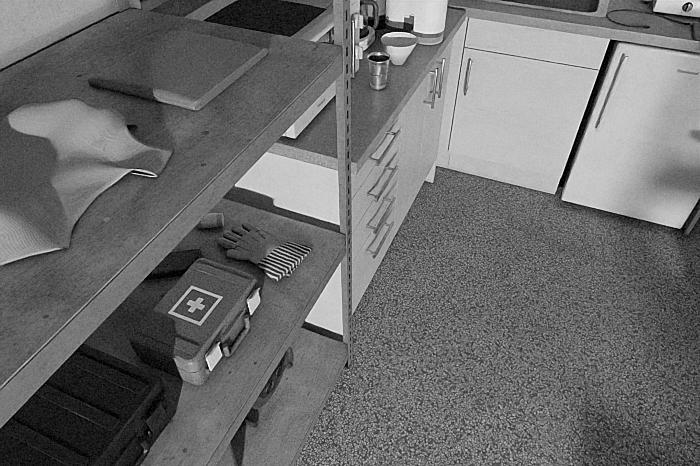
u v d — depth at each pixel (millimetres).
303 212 1567
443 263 2316
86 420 955
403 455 1694
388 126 1529
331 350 1871
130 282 657
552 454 1695
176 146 830
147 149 811
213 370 1166
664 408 1809
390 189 1927
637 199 2396
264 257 1398
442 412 1802
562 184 2724
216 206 1589
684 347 1990
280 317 1281
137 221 701
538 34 2131
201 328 1139
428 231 2468
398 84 1662
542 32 2119
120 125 809
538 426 1764
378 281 2241
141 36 1142
